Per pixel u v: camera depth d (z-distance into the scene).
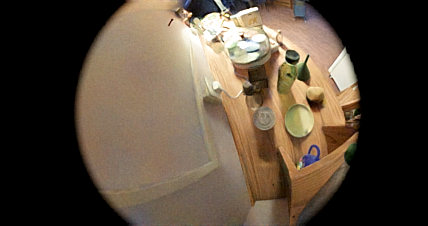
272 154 0.259
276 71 0.289
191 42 0.401
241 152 0.315
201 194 0.112
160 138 0.113
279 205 0.132
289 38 0.761
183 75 0.236
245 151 0.331
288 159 0.132
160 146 0.107
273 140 0.270
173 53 0.230
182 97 0.198
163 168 0.092
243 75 0.391
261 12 1.076
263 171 0.262
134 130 0.080
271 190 0.209
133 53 0.095
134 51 0.097
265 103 0.313
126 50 0.076
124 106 0.074
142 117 0.099
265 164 0.266
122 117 0.068
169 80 0.179
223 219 0.093
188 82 0.244
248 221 0.117
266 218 0.099
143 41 0.120
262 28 0.279
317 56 0.468
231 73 0.438
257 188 0.250
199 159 0.160
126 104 0.078
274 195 0.190
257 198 0.230
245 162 0.307
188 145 0.155
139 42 0.108
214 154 0.184
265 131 0.297
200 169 0.132
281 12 0.690
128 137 0.068
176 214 0.053
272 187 0.213
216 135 0.252
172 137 0.134
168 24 0.258
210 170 0.149
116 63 0.060
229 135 0.323
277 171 0.226
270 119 0.209
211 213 0.092
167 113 0.145
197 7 2.356
